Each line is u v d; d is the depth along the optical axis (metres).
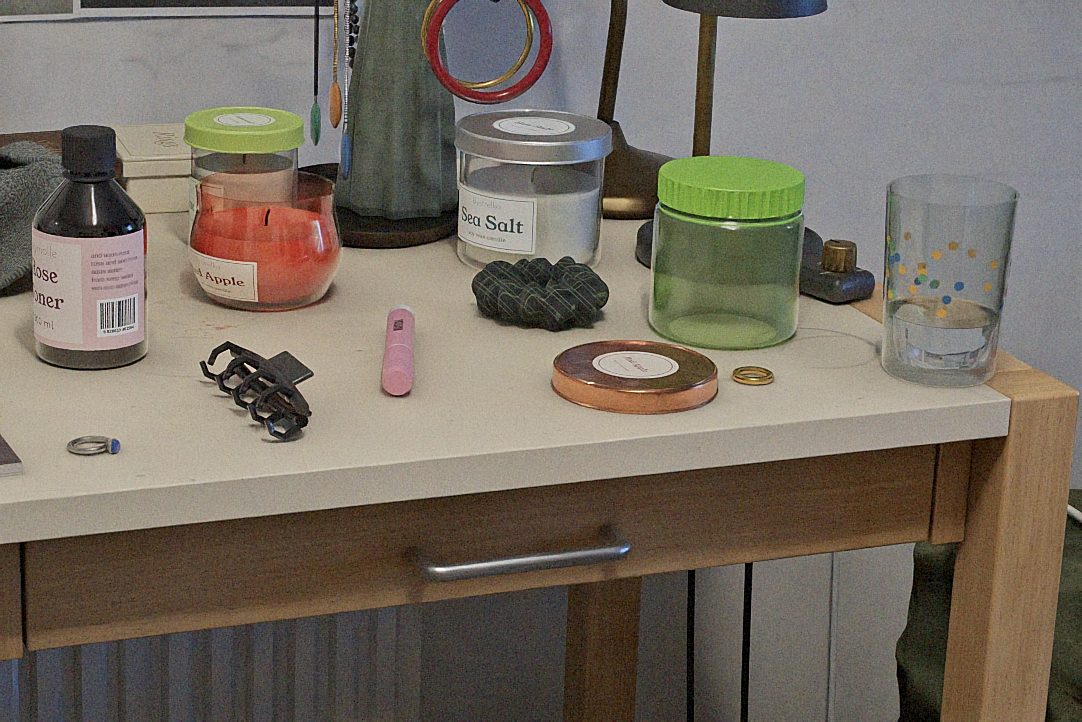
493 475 1.328
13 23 1.927
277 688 2.023
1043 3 2.261
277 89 2.020
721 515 1.428
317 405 1.382
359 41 1.725
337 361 1.455
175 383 1.407
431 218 1.735
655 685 2.320
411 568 1.365
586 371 1.413
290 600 1.344
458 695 2.246
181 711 1.992
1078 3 2.274
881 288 1.637
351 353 1.469
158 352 1.458
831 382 1.452
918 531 1.482
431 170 1.729
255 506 1.282
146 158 1.727
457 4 2.055
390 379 1.394
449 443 1.333
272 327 1.511
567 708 2.093
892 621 2.399
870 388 1.445
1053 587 1.488
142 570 1.307
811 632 2.368
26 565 1.283
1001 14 2.248
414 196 1.730
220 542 1.319
